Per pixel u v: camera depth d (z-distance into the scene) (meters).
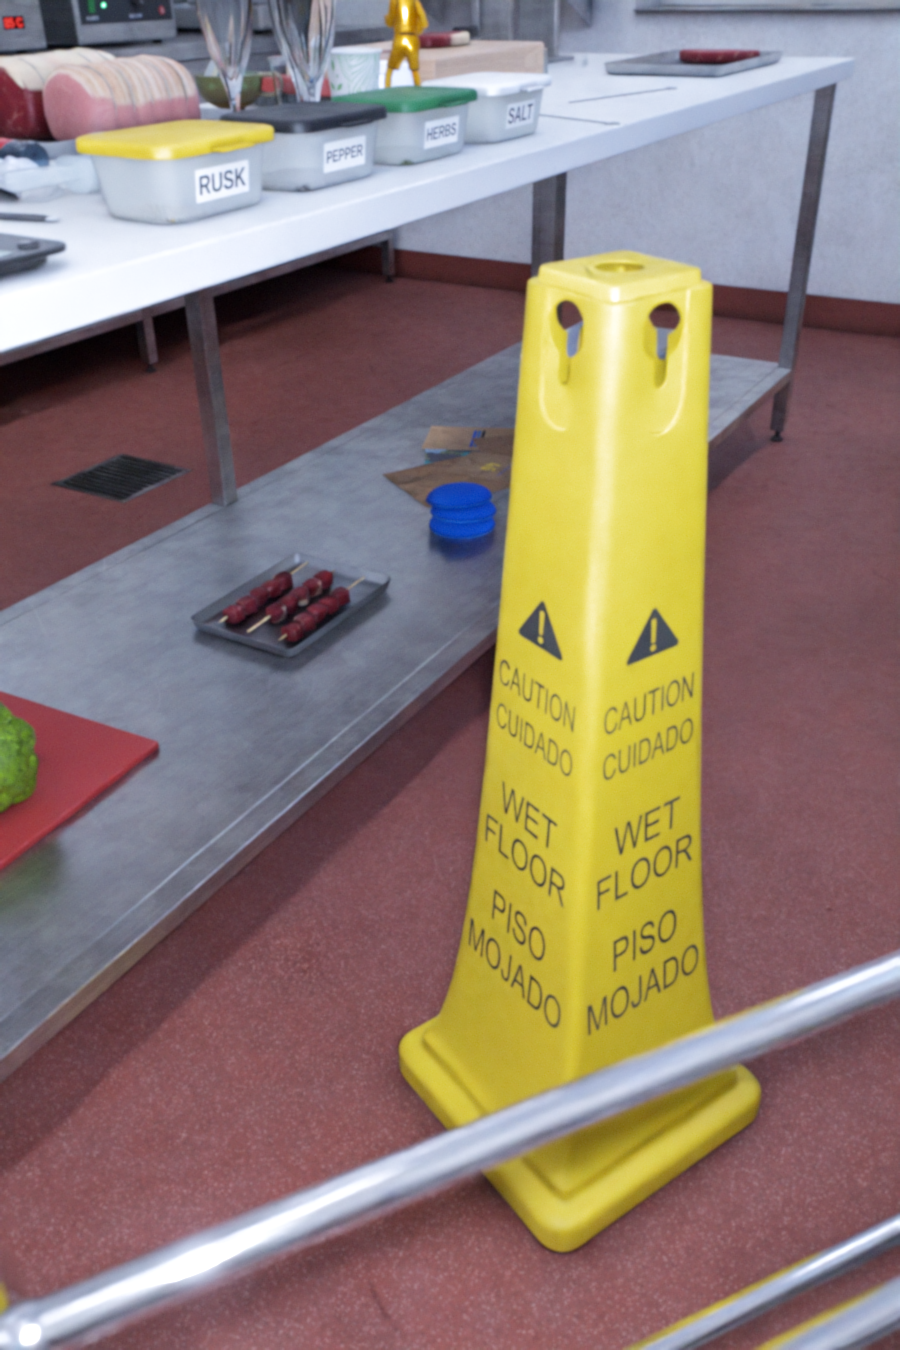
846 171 3.835
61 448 3.194
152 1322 1.140
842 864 1.691
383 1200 0.381
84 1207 1.245
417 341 4.046
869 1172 1.266
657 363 0.953
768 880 1.663
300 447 3.179
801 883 1.657
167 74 1.662
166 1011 1.472
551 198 1.699
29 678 1.778
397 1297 1.156
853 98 3.732
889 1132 1.309
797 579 2.463
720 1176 1.264
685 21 3.879
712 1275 1.171
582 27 4.053
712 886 1.654
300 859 1.717
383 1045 1.420
